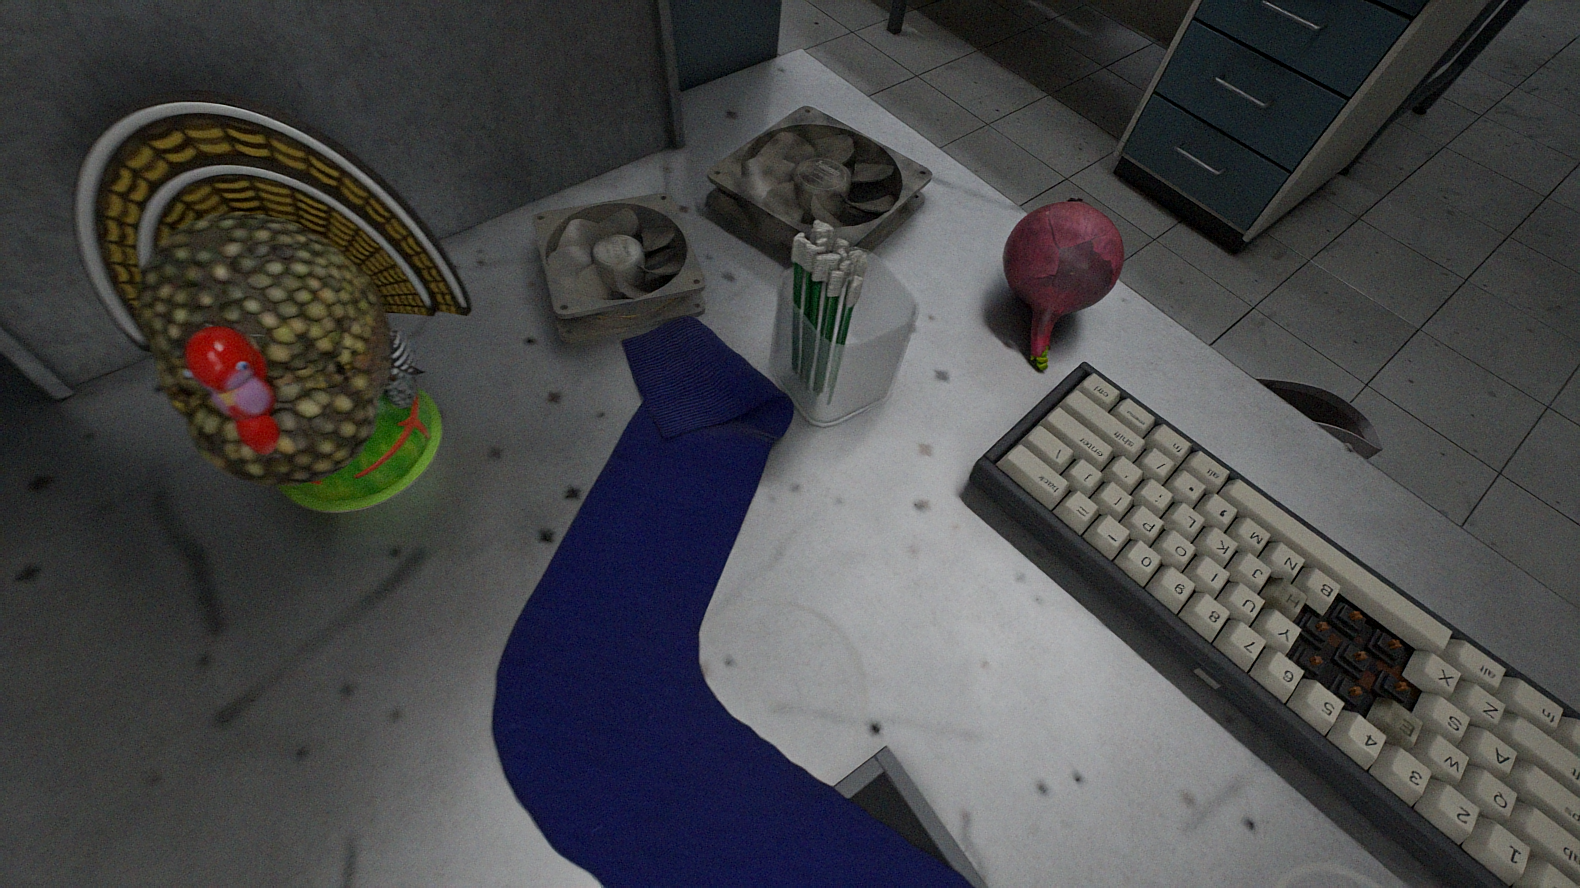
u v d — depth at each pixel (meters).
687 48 0.596
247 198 0.310
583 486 0.398
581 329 0.453
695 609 0.363
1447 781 0.328
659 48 0.516
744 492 0.402
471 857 0.298
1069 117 2.275
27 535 0.356
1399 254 2.040
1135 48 2.557
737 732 0.332
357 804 0.305
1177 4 2.259
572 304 0.436
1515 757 0.333
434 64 0.428
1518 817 0.322
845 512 0.404
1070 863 0.317
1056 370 0.476
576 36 0.473
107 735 0.312
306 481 0.318
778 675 0.351
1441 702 0.343
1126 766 0.342
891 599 0.378
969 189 0.573
